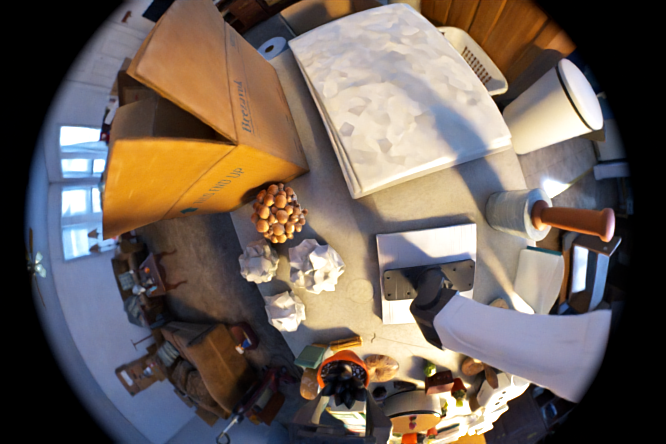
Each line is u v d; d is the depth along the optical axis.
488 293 0.289
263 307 1.446
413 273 0.317
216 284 1.620
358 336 0.387
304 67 0.310
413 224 0.329
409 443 0.332
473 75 0.206
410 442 0.333
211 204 0.320
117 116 0.169
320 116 0.352
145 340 1.992
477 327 0.123
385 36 0.243
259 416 1.160
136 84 0.804
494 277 0.282
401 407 0.317
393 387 0.389
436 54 0.221
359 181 0.316
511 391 0.171
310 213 0.389
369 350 0.393
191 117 0.352
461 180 0.287
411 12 0.201
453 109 0.240
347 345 0.378
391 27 0.232
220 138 0.437
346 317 0.398
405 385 0.360
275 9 0.935
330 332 0.418
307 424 0.107
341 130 0.311
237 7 0.726
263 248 0.379
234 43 0.184
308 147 0.370
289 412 1.754
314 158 0.369
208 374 1.065
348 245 0.373
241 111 0.182
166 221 1.866
